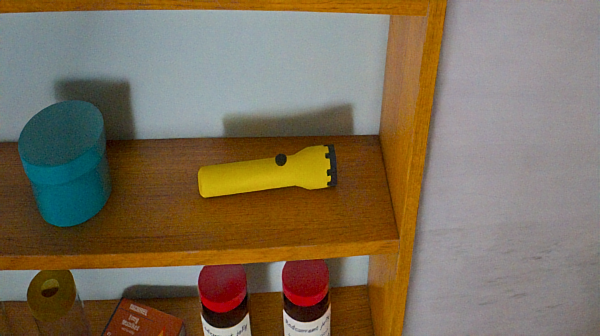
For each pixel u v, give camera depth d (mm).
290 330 708
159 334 678
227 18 587
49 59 527
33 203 503
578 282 1074
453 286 955
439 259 909
